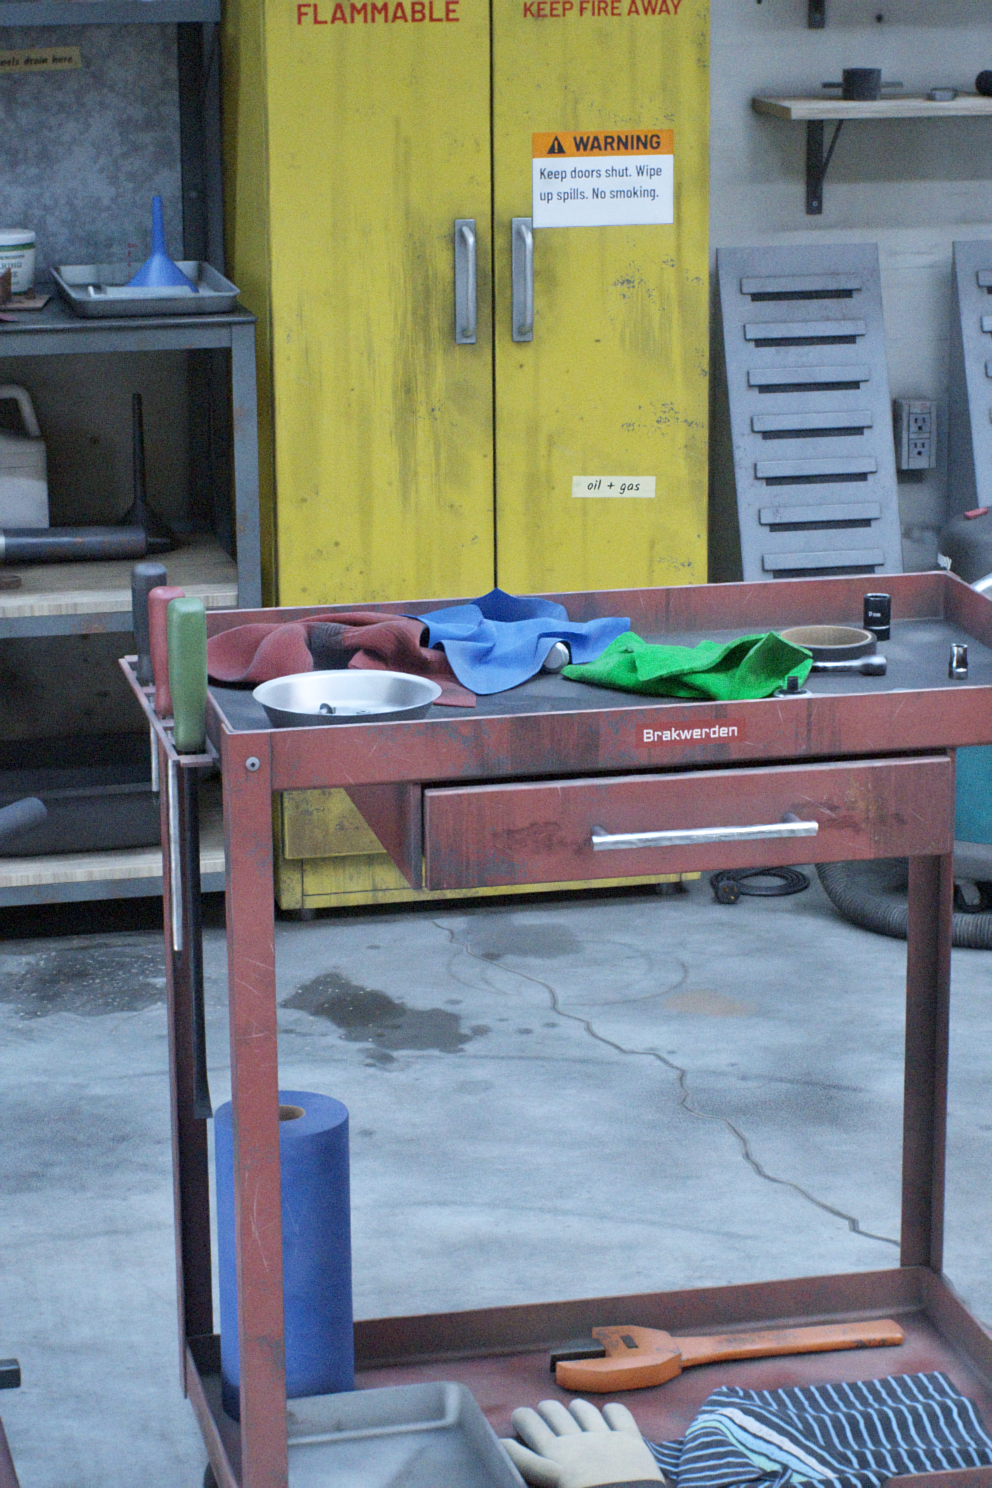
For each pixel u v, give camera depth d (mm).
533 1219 4065
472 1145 4292
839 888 5127
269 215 4857
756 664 2978
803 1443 3127
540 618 3187
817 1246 3982
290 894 5124
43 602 4904
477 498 5012
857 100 5329
